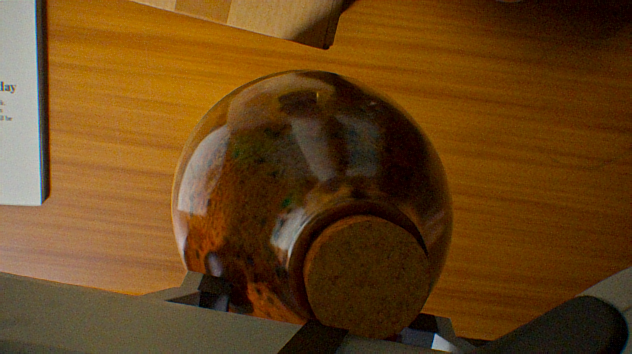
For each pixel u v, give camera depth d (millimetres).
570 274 495
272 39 462
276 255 260
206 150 302
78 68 464
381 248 238
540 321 127
